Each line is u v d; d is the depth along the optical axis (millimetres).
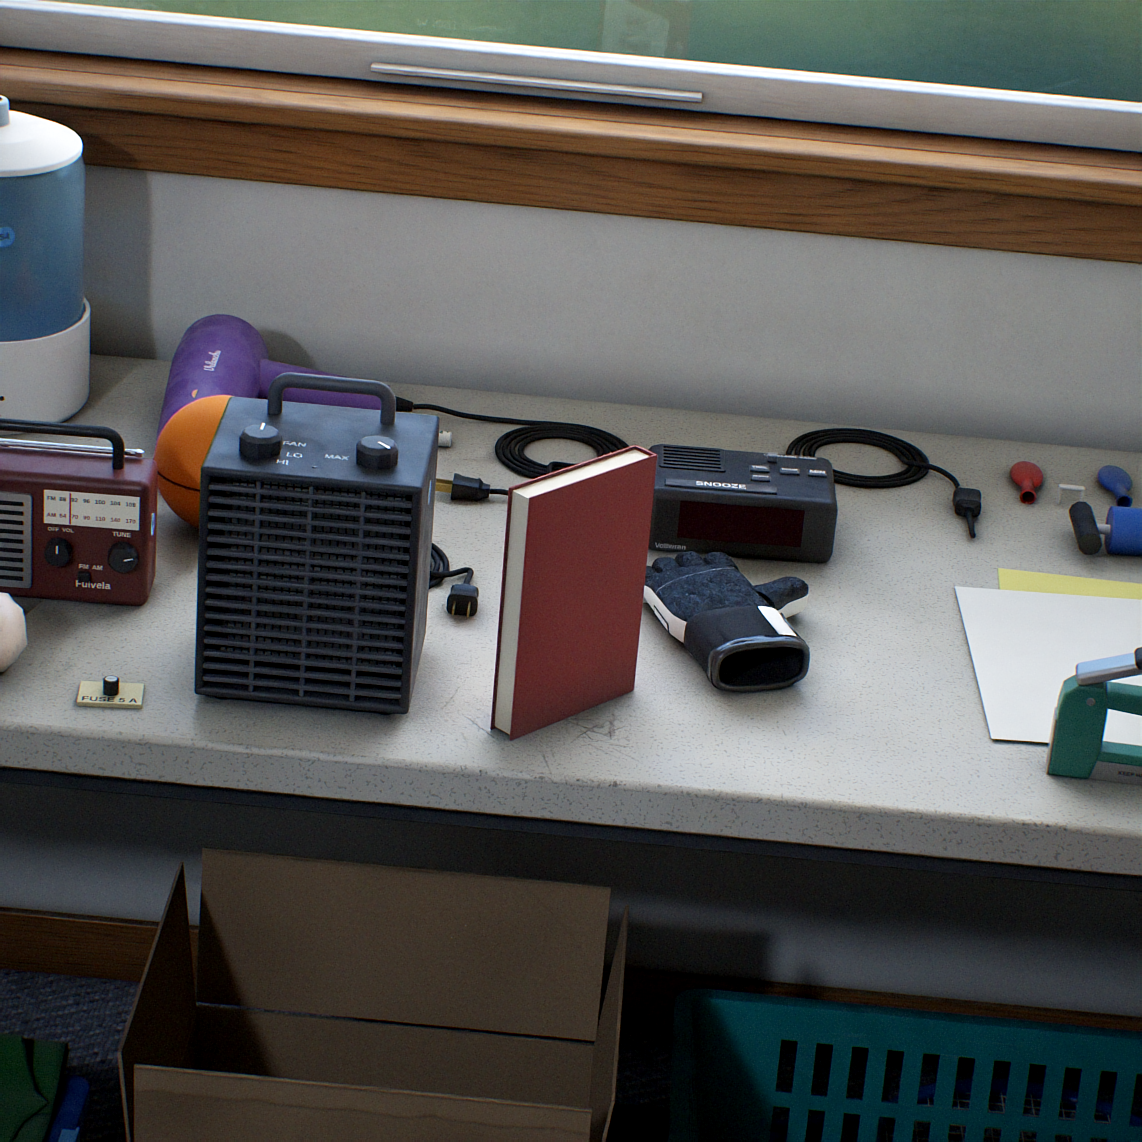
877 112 3038
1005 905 3359
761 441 3050
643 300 3086
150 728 2445
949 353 3093
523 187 3028
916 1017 3000
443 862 3373
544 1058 2966
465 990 2944
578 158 3012
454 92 3049
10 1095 2910
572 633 2479
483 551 2779
